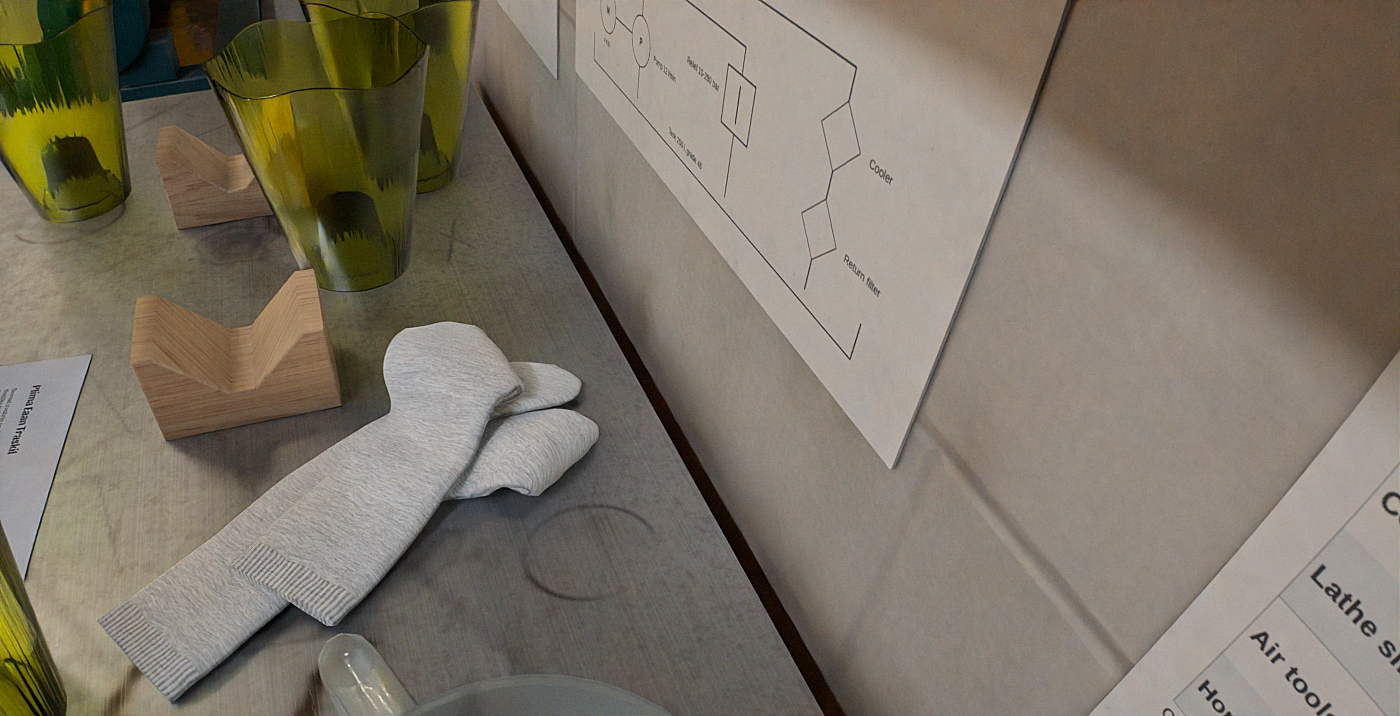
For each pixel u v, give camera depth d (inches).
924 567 11.68
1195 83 6.41
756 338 15.20
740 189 14.39
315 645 14.35
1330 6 5.20
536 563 15.85
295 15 53.99
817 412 13.65
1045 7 7.58
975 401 9.97
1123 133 7.21
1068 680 9.32
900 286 10.75
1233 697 7.11
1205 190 6.57
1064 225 8.12
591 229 23.68
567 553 16.05
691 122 15.70
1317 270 5.80
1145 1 6.65
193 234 23.49
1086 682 9.05
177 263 22.42
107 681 13.55
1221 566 7.13
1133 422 7.81
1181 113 6.61
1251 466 6.68
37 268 22.05
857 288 11.68
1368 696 5.84
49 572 15.03
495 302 21.77
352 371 19.54
